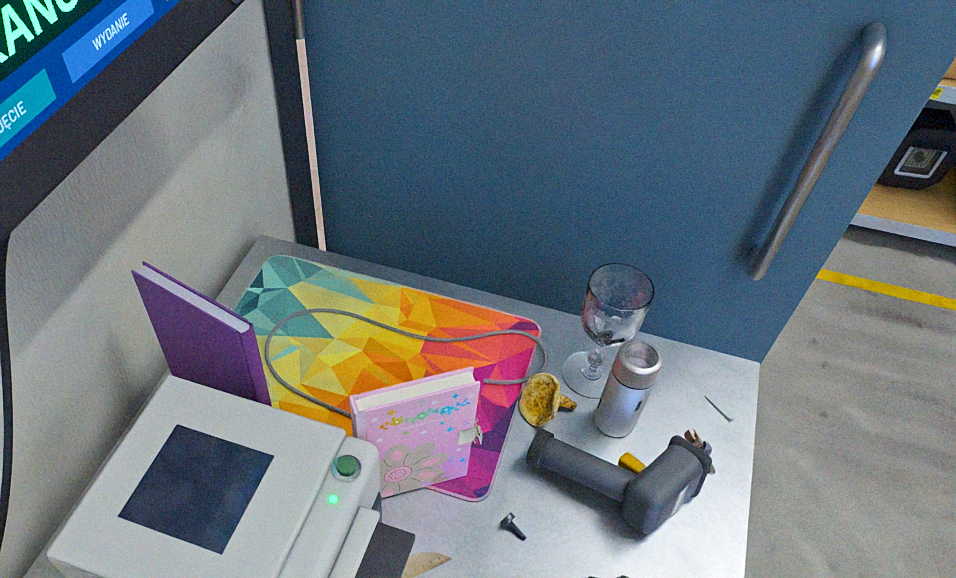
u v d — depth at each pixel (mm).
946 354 2120
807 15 796
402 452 758
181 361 821
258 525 613
